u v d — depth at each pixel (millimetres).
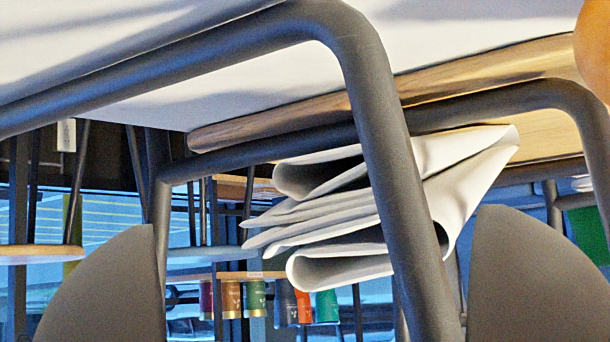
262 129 638
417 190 317
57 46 418
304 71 532
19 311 2534
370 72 327
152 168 706
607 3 374
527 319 64
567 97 498
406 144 322
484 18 450
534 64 499
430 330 302
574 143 773
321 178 602
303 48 485
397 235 312
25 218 2609
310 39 353
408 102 577
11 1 356
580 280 70
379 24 450
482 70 509
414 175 319
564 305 66
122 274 71
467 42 491
